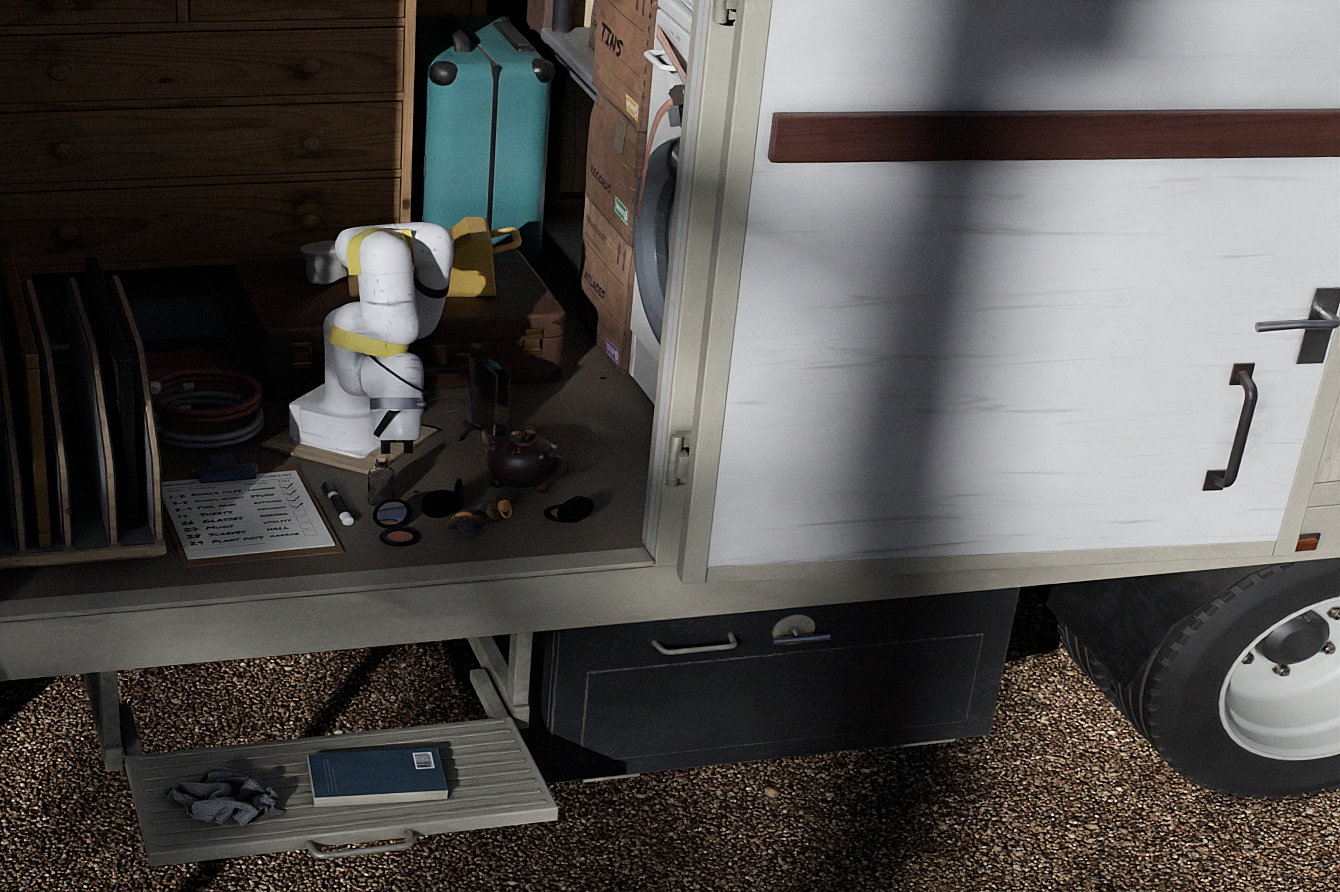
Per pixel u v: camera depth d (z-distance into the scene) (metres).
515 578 3.689
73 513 3.681
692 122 3.359
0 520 3.648
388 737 3.807
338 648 3.673
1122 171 3.411
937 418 3.593
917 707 4.109
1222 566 4.083
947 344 3.521
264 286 4.285
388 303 3.704
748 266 3.381
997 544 3.753
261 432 4.074
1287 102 3.399
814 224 3.363
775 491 3.612
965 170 3.361
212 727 4.672
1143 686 4.437
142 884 4.206
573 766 3.975
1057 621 5.241
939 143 3.304
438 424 4.143
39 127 4.276
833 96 3.255
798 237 3.370
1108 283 3.515
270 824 3.578
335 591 3.611
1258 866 4.454
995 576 3.956
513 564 3.708
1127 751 4.779
